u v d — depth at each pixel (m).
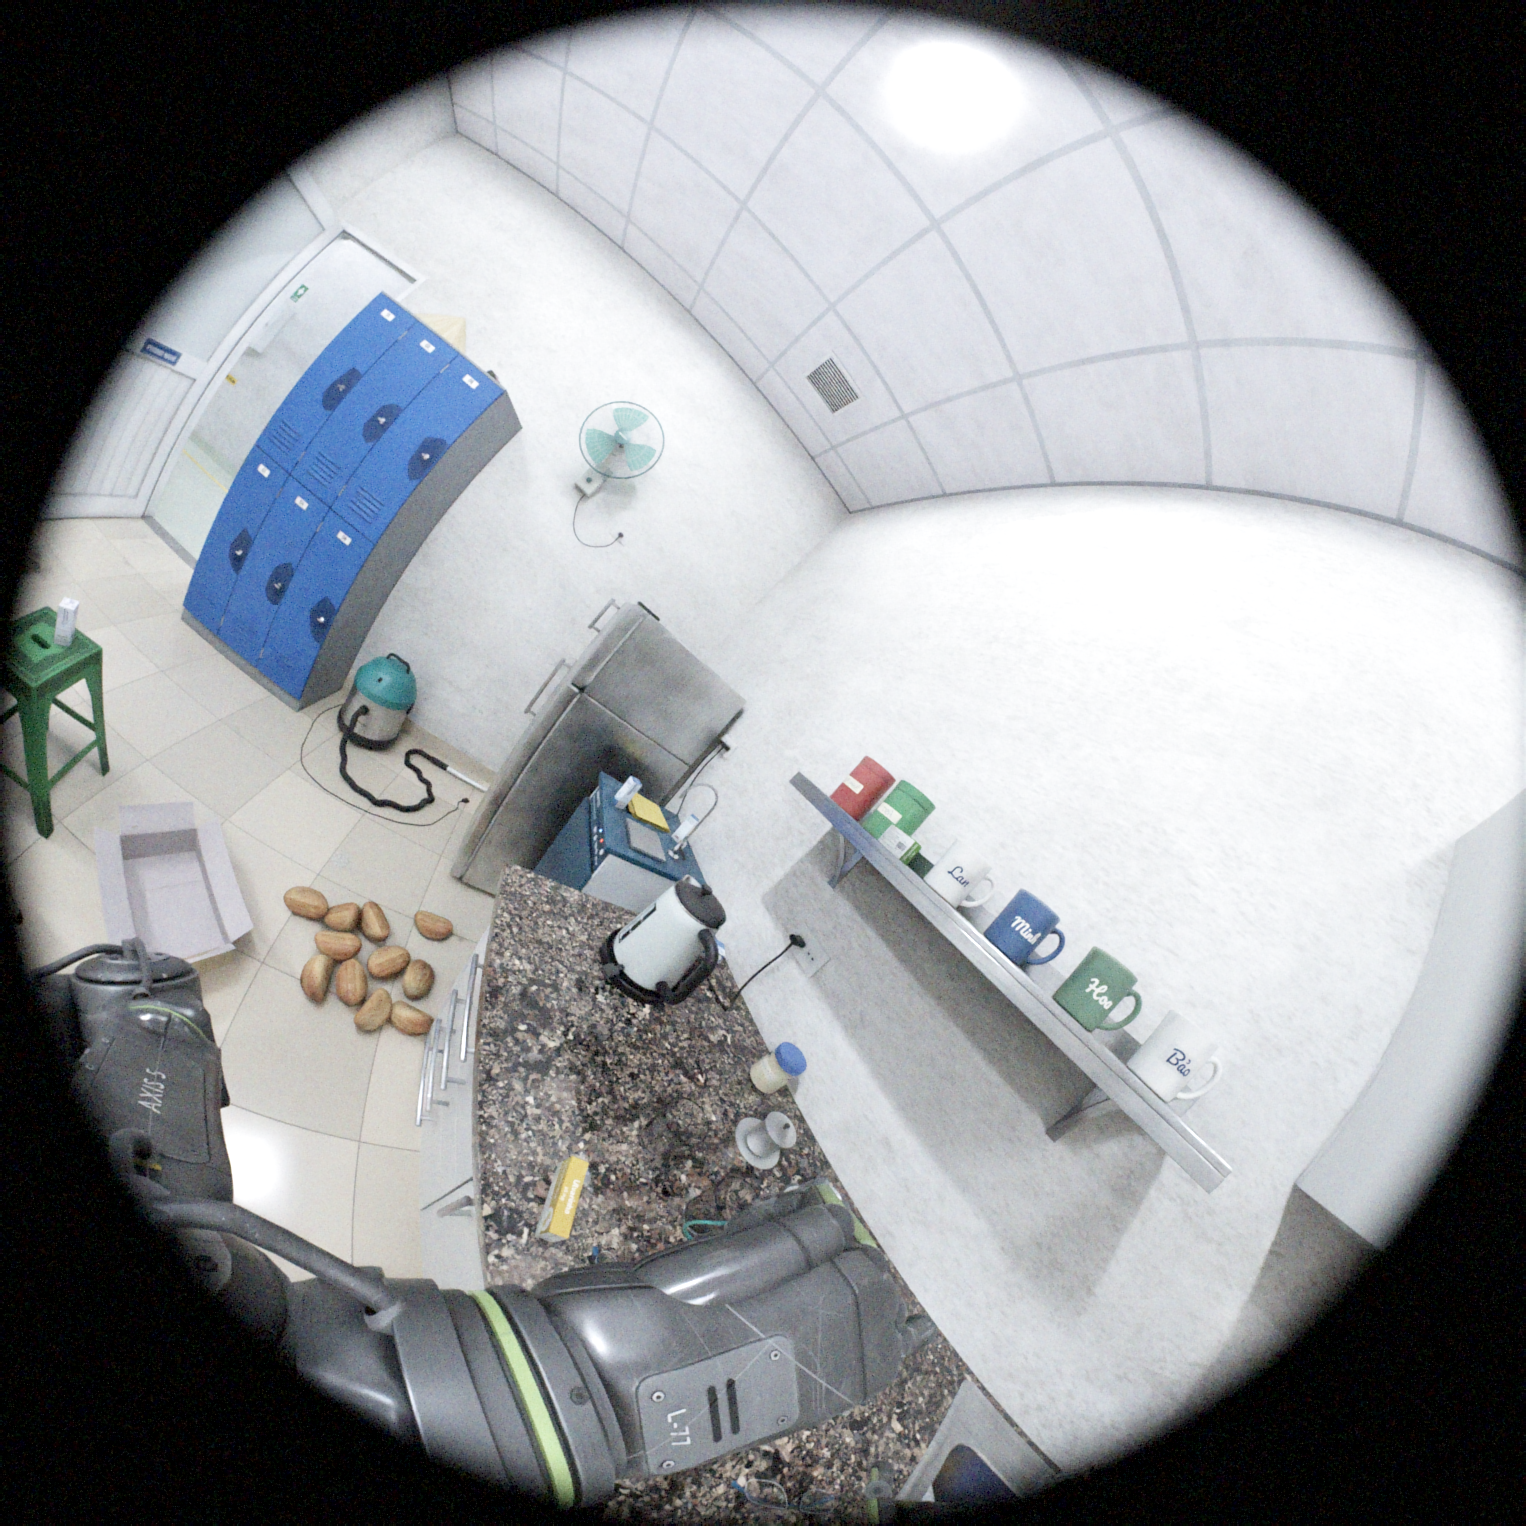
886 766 0.925
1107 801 0.531
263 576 0.622
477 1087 0.257
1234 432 0.358
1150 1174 0.188
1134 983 0.300
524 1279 0.107
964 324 0.679
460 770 1.788
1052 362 0.617
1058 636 0.763
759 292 0.920
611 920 0.712
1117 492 0.811
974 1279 0.211
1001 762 0.721
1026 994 0.326
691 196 0.475
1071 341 0.513
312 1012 0.436
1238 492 0.471
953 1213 0.307
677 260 0.842
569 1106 0.317
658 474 1.635
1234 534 0.472
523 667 1.784
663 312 1.135
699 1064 0.530
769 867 0.993
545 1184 0.211
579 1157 0.264
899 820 0.655
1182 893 0.375
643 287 1.005
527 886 0.600
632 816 1.089
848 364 1.123
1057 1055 0.382
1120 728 0.568
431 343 0.579
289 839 0.661
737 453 1.743
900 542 1.533
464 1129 0.298
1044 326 0.524
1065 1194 0.242
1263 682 0.370
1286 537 0.352
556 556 1.612
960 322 0.680
